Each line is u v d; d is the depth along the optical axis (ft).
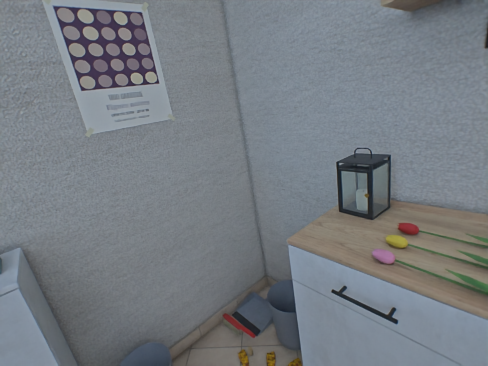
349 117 3.394
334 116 3.551
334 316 2.647
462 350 1.773
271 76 4.166
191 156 4.471
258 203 5.510
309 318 2.978
